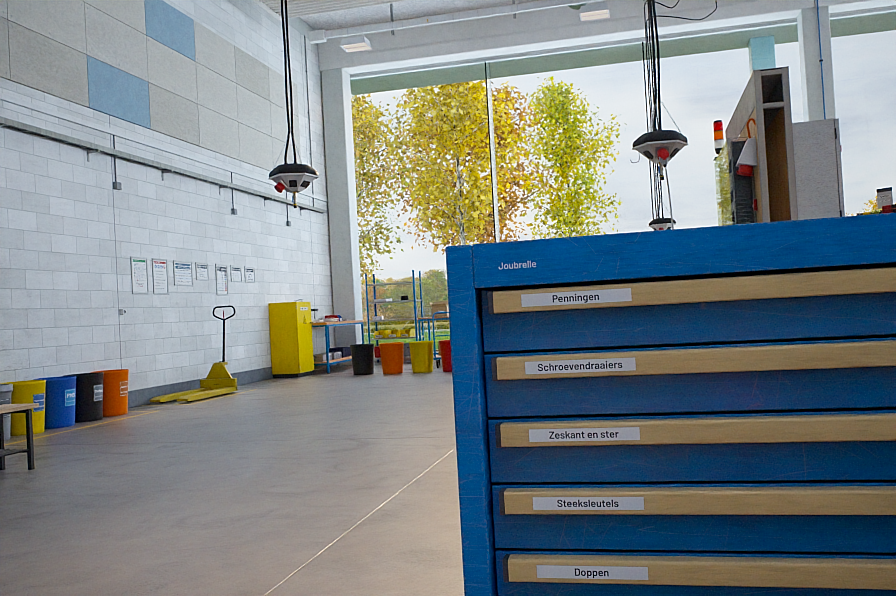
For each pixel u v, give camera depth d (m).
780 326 0.879
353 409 8.400
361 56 16.383
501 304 0.927
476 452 0.931
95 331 9.394
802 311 0.875
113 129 9.875
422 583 2.848
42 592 2.981
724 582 0.871
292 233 14.863
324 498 4.290
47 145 8.805
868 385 0.859
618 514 0.898
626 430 0.895
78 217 9.224
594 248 0.902
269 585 2.918
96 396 8.689
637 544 0.912
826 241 0.848
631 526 0.914
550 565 0.913
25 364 8.309
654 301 0.889
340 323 14.817
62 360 8.837
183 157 11.435
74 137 9.237
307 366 13.897
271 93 14.261
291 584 2.916
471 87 34.642
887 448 0.855
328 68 16.542
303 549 3.354
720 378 0.893
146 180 10.542
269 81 14.211
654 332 0.909
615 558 0.906
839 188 3.807
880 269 0.839
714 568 0.873
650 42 10.629
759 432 0.864
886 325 0.856
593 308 0.925
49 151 8.830
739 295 0.869
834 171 3.812
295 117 15.212
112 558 3.377
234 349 12.528
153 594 2.890
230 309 12.480
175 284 11.033
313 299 15.628
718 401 0.893
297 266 14.993
